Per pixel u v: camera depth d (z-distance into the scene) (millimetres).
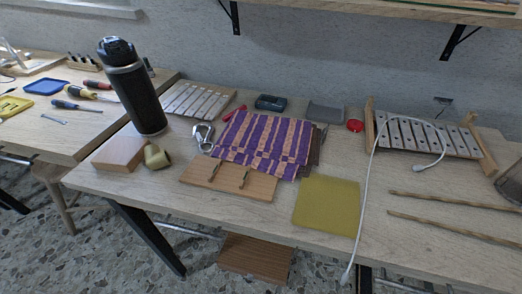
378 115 677
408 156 606
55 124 645
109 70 482
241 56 821
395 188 528
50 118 658
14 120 651
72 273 1044
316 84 828
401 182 541
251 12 713
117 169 524
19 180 1398
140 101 543
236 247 1071
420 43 664
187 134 636
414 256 418
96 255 1103
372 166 575
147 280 1035
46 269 1051
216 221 461
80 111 693
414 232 452
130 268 1068
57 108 699
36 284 1007
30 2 830
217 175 521
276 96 765
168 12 775
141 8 787
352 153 606
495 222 474
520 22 429
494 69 665
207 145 607
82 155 589
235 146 559
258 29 744
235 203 483
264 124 618
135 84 517
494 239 434
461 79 704
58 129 630
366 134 646
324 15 672
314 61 772
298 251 1153
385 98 803
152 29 831
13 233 1164
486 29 607
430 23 626
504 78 675
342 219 461
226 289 1021
